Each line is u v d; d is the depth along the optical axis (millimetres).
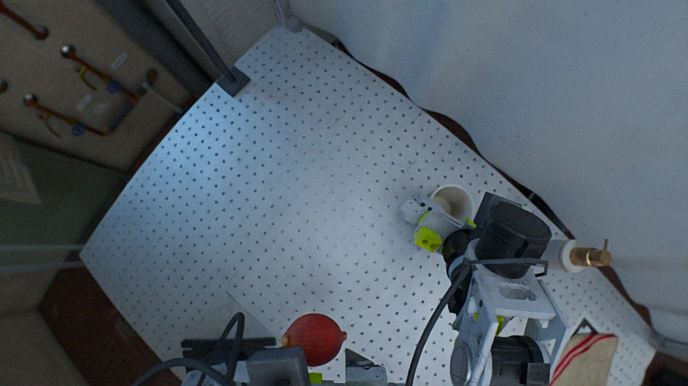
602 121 279
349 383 252
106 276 529
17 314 1074
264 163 555
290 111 569
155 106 1205
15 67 561
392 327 509
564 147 364
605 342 475
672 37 149
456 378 206
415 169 548
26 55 570
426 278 520
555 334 190
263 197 548
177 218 543
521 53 309
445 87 467
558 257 389
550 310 199
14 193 472
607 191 365
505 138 452
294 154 556
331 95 572
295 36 594
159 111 1249
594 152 326
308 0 517
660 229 310
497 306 200
